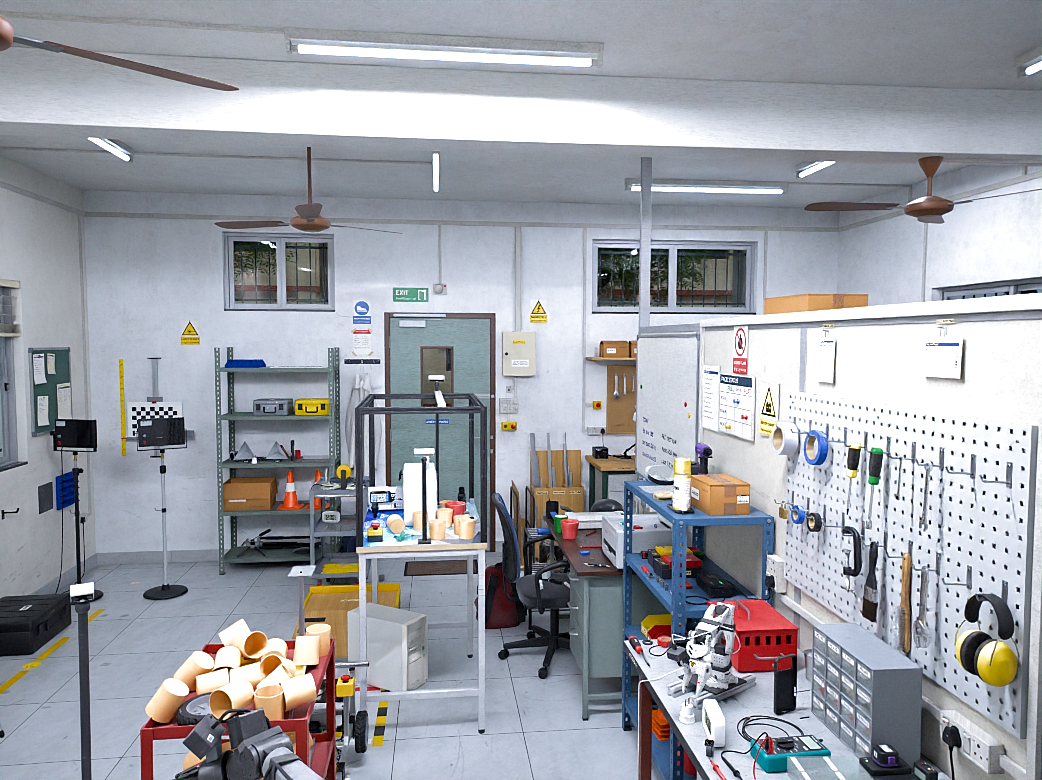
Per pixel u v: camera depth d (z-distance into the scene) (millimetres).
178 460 6485
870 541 2276
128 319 6366
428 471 3928
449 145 3547
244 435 6531
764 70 3435
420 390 6675
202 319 6431
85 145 4826
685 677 2247
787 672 2282
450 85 3421
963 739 1857
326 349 6560
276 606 5446
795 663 2289
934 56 3283
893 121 3662
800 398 2735
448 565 6405
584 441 6867
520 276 6675
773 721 2226
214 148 4864
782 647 2550
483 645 3667
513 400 6730
